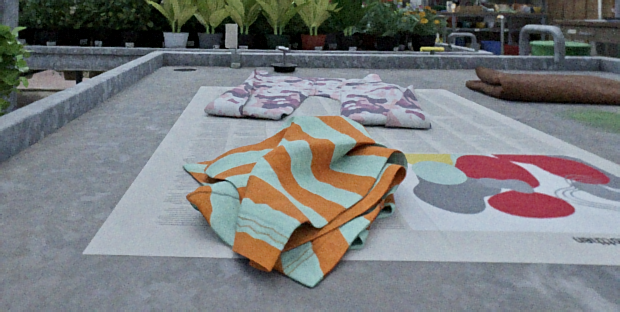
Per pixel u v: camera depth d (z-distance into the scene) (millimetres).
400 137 520
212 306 220
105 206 330
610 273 252
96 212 320
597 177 397
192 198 298
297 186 336
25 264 254
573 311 220
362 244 275
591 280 245
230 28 1119
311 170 358
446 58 1137
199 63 1146
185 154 451
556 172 409
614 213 327
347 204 310
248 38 2340
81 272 247
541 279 245
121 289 232
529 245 280
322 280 243
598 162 437
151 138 505
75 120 577
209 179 380
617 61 1077
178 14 2380
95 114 612
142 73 938
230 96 660
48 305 219
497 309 220
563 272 252
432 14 2477
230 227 287
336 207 306
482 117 619
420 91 816
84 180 379
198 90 803
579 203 343
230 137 514
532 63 1134
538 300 228
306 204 310
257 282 240
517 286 239
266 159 342
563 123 590
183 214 319
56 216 312
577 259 265
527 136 526
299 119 436
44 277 242
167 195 351
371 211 320
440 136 524
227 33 1119
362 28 2854
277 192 297
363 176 343
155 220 309
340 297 228
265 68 1113
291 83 866
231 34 1119
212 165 379
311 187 339
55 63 2278
